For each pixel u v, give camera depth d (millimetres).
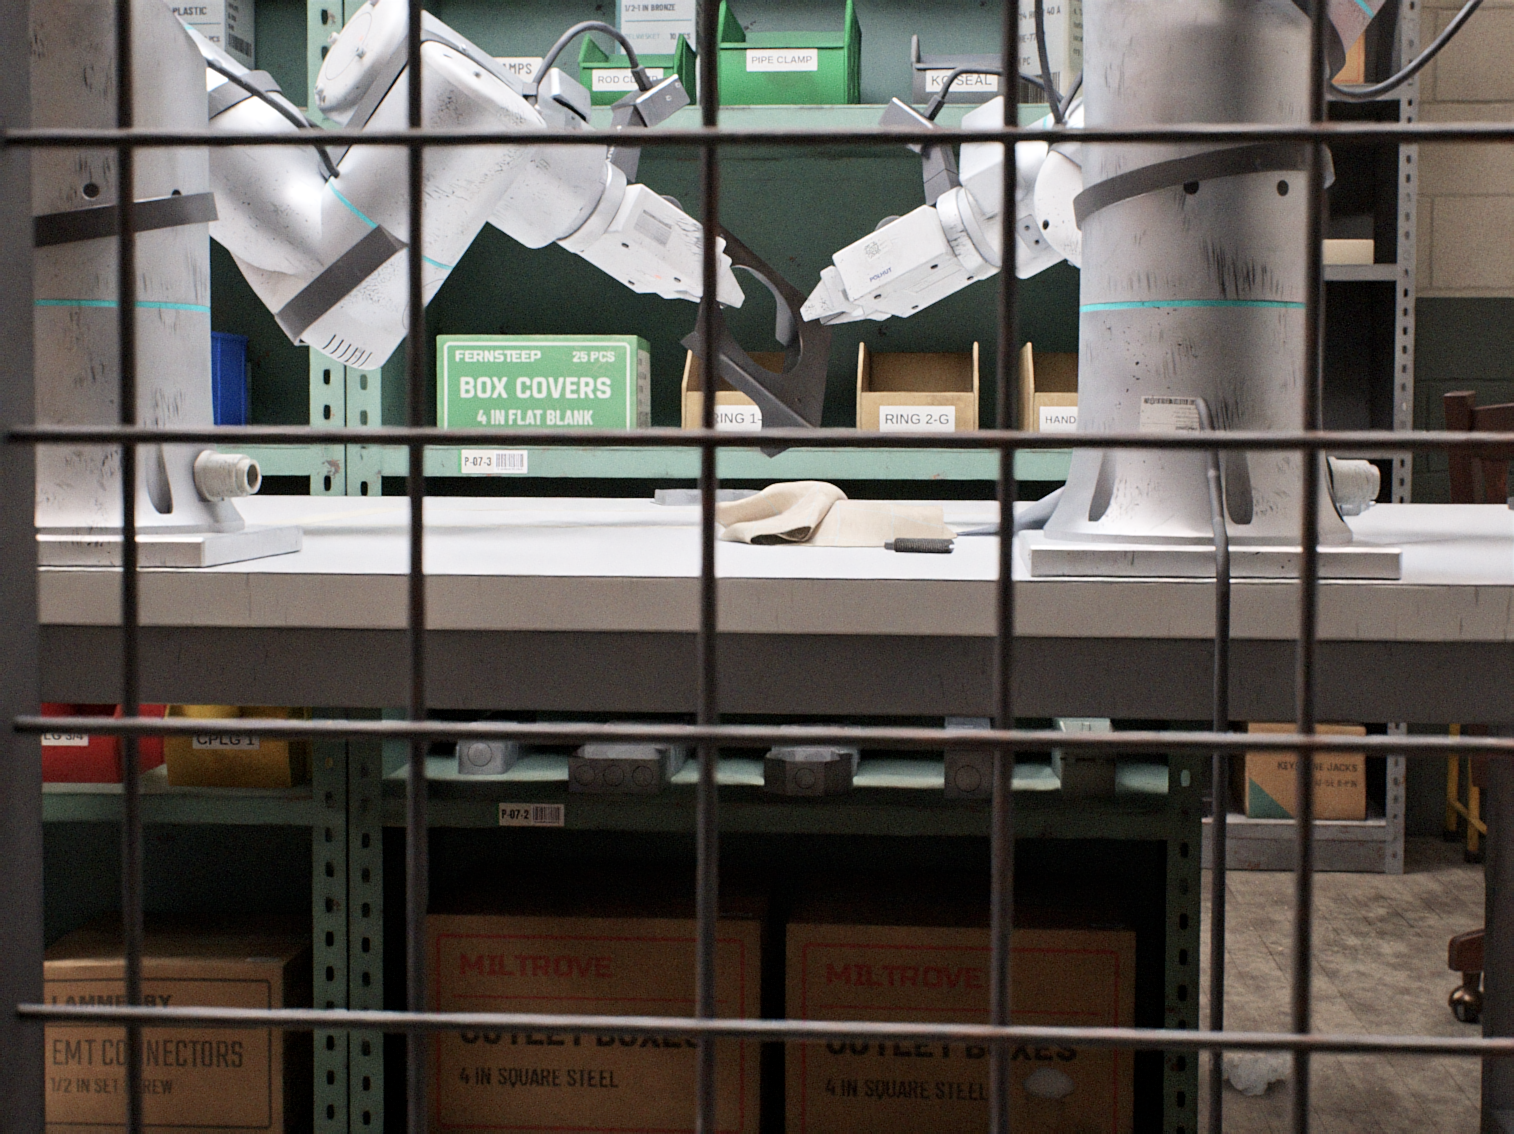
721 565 1260
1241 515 1185
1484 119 5211
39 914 437
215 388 2762
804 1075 2604
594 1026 419
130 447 423
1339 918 4405
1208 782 5320
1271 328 1187
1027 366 2605
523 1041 2636
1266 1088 3259
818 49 2543
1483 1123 2417
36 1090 436
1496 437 402
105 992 2661
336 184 1574
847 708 1176
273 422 3014
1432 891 4671
